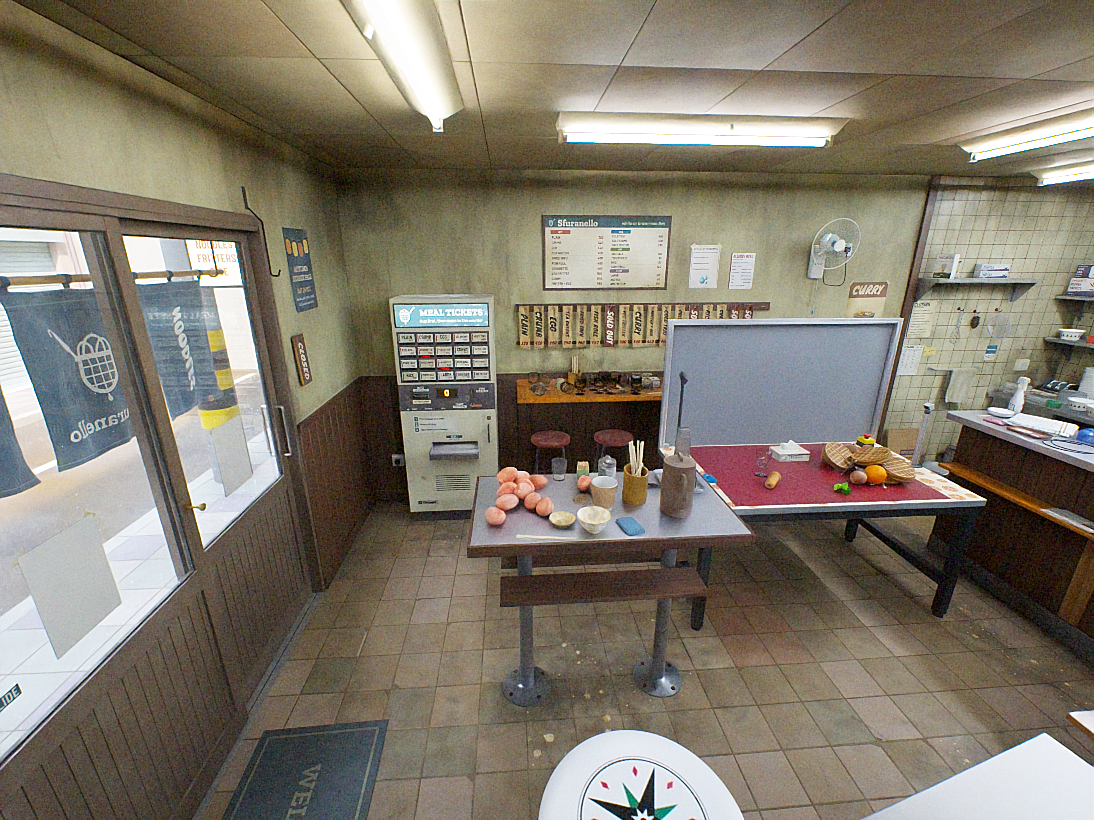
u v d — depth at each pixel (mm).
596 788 1003
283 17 1154
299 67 1458
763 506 2249
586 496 1913
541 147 2518
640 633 2435
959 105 1817
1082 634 2272
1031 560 2499
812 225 3373
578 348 3527
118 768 1329
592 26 1207
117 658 1329
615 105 1830
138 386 1469
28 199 1100
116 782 1324
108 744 1299
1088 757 1807
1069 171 2952
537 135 2274
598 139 2020
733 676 2181
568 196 3198
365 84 1601
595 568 2953
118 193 1353
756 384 2880
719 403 2904
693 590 1819
